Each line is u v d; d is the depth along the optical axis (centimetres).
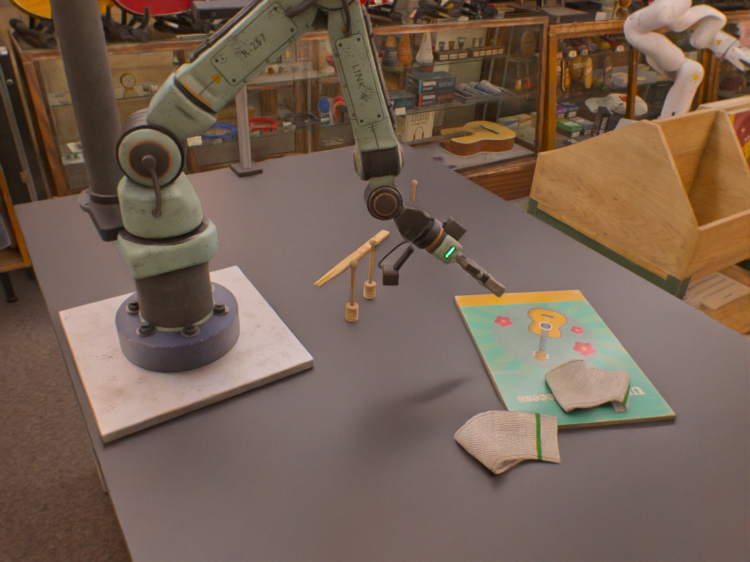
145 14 217.7
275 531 65.5
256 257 112.6
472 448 75.1
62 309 96.2
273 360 86.2
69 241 113.7
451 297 105.0
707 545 67.0
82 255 109.9
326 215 128.3
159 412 76.8
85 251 111.1
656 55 229.4
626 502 71.2
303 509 68.0
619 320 102.0
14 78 216.2
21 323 233.4
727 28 473.5
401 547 64.8
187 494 68.8
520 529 67.4
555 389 83.8
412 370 88.6
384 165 76.4
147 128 69.8
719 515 70.4
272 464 73.0
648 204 142.4
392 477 72.4
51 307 96.5
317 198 134.9
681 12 221.8
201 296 83.4
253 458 73.6
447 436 78.3
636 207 145.3
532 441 77.2
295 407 81.1
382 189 77.9
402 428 79.0
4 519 163.6
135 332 82.7
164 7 225.2
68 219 120.8
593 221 157.3
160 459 72.7
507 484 72.4
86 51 71.8
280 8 66.5
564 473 74.3
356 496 69.8
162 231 75.1
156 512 66.7
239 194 134.5
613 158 147.3
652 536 67.5
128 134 69.7
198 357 83.0
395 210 79.1
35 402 199.6
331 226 124.3
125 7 215.5
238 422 78.3
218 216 125.3
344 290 105.0
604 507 70.4
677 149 147.5
